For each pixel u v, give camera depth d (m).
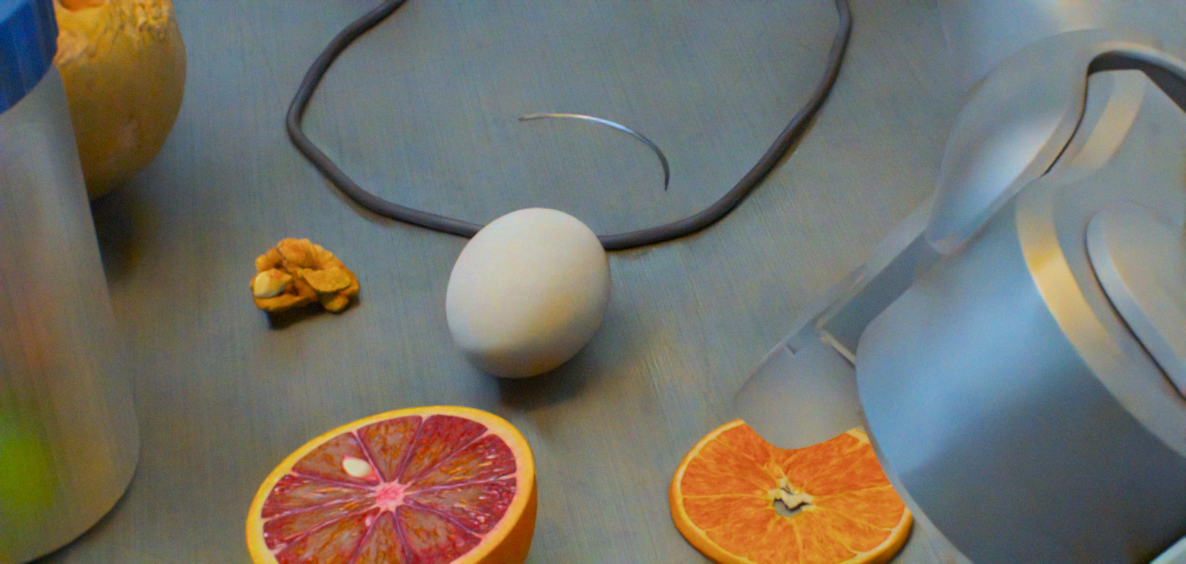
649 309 0.639
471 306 0.589
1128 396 0.297
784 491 0.568
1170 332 0.302
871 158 0.700
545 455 0.588
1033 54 0.385
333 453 0.539
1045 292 0.302
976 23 0.421
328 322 0.641
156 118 0.660
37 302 0.522
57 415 0.541
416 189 0.697
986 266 0.312
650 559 0.553
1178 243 0.313
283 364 0.625
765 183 0.691
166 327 0.643
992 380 0.306
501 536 0.498
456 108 0.737
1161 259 0.308
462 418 0.540
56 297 0.527
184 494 0.581
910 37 0.763
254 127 0.733
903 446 0.316
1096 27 0.398
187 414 0.609
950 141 0.388
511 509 0.506
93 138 0.634
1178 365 0.300
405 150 0.717
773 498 0.567
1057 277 0.303
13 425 0.532
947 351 0.313
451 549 0.498
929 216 0.369
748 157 0.704
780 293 0.643
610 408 0.603
